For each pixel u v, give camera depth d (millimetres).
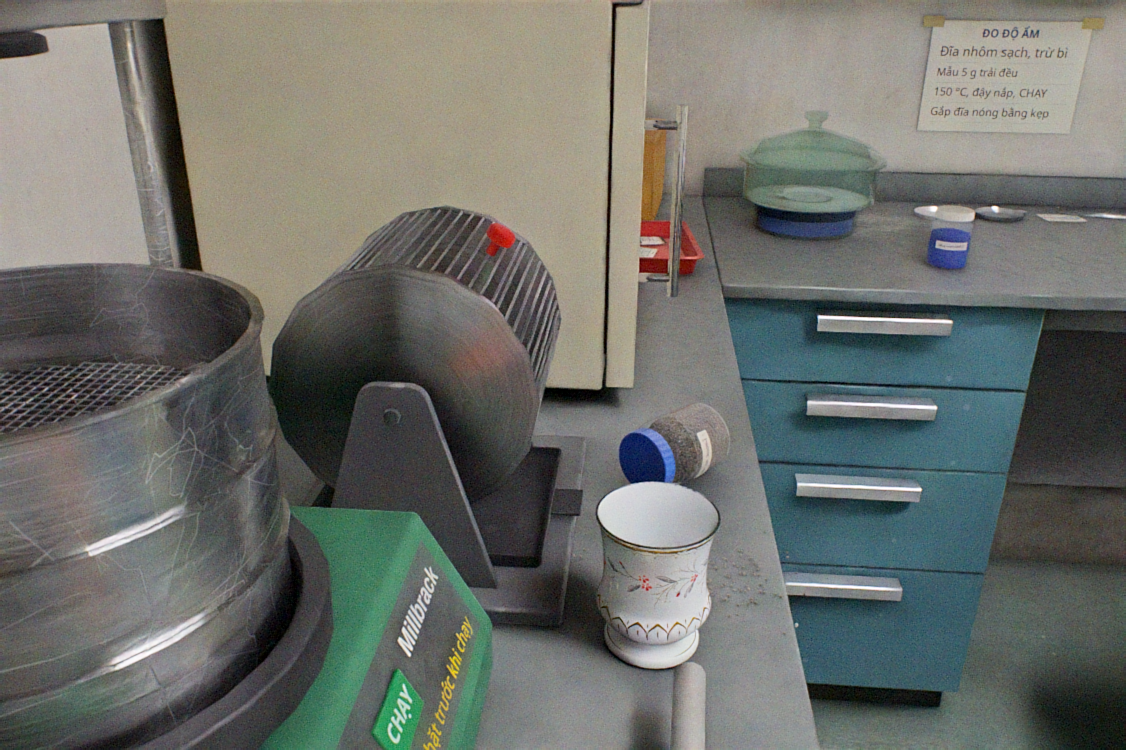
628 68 875
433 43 878
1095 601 2140
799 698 613
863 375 1492
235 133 928
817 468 1566
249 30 887
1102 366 2007
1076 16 1796
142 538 332
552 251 950
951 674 1713
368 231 958
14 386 463
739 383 1080
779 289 1419
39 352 472
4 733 332
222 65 902
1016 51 1825
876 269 1501
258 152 934
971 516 1578
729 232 1705
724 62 1882
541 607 675
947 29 1819
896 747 1731
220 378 355
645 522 665
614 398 1039
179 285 458
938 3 1807
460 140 913
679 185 954
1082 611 2106
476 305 635
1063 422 2066
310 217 957
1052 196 1916
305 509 577
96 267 462
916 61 1852
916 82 1868
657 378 1091
